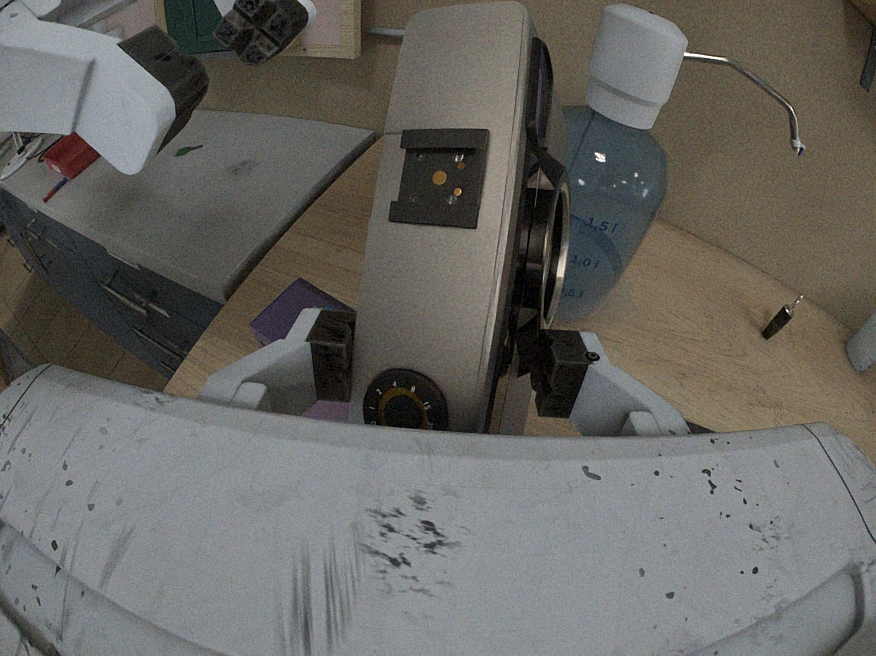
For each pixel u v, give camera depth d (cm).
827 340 41.5
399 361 9.0
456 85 8.0
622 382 8.3
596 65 22.8
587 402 9.1
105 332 115.3
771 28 23.0
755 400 34.7
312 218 44.9
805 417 33.5
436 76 8.2
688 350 38.0
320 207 46.1
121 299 50.1
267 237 43.5
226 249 41.2
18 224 81.4
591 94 25.0
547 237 9.4
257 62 7.4
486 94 7.8
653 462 5.2
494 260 8.0
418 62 8.3
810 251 41.2
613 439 5.8
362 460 5.1
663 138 42.4
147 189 48.1
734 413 33.7
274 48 7.2
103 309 85.4
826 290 43.4
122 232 42.4
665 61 19.4
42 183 51.8
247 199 46.6
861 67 16.5
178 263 39.6
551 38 38.5
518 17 7.3
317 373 9.3
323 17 39.4
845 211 32.9
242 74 55.9
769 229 43.2
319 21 40.0
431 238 8.5
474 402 8.4
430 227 8.5
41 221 59.7
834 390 36.0
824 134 28.1
